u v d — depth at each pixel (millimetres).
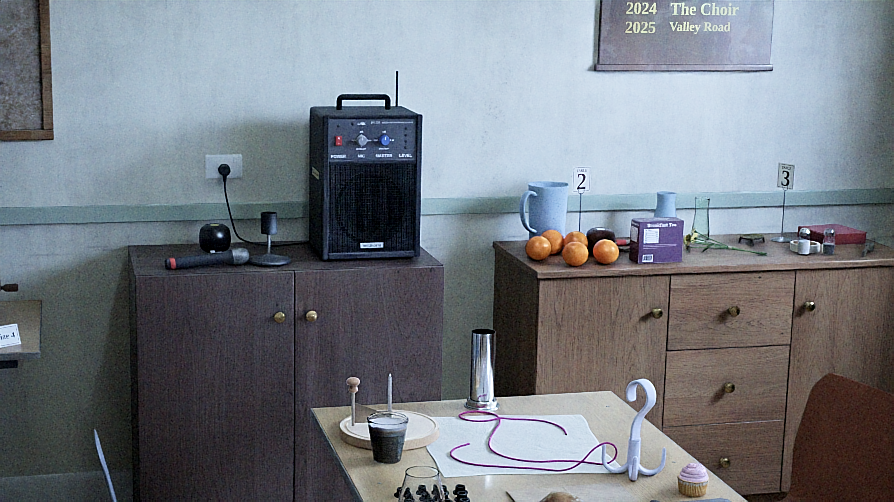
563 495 2691
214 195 4551
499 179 4781
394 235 4347
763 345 4600
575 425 3296
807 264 4569
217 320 4152
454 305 4829
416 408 3398
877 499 3413
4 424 4527
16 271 4443
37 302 4409
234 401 4213
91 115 4407
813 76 4996
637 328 4476
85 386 4568
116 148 4446
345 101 4598
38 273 4461
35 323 4166
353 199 4304
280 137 4568
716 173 4976
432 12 4612
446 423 3289
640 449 3151
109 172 4455
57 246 4460
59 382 4544
